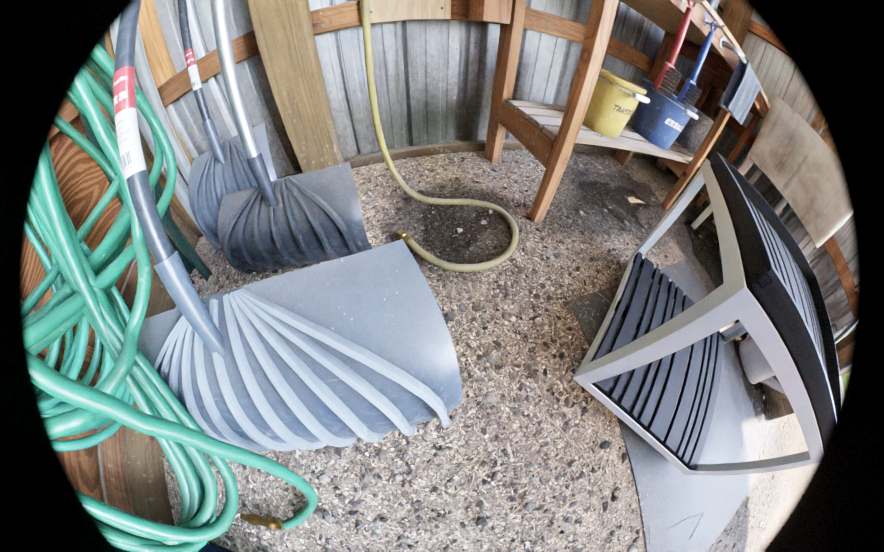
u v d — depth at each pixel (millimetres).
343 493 364
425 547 306
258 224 477
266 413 239
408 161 930
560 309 594
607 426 429
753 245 115
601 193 869
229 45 186
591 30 246
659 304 509
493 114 776
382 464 406
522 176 887
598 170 975
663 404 372
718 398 402
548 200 668
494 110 758
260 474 357
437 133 905
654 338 250
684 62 511
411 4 402
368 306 279
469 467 406
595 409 455
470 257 669
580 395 476
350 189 501
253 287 269
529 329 565
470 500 367
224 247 473
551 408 465
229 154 484
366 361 258
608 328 484
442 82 715
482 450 425
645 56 537
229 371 240
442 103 791
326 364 251
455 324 573
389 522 336
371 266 294
